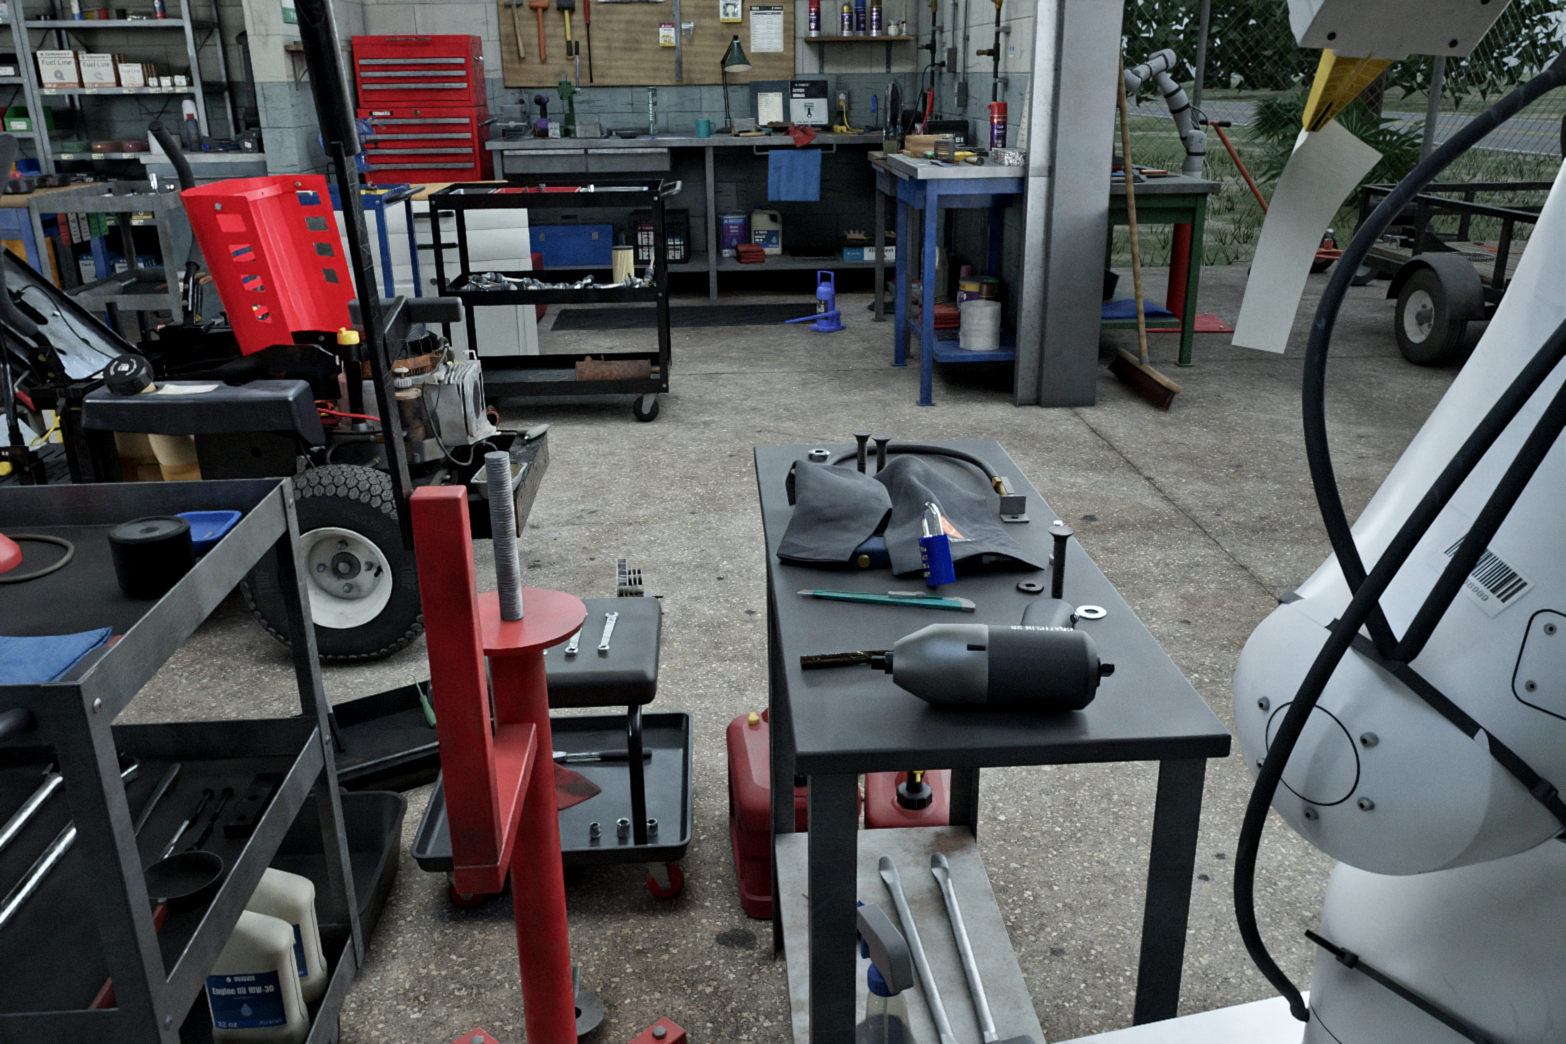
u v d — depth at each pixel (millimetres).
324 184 3132
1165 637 2870
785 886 1687
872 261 7173
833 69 7379
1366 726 381
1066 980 1796
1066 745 901
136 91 6779
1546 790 370
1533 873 473
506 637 1267
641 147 6786
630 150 6757
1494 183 6090
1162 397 4762
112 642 1092
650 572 3282
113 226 7434
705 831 2160
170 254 4397
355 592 2792
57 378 2617
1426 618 364
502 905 1975
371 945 1888
